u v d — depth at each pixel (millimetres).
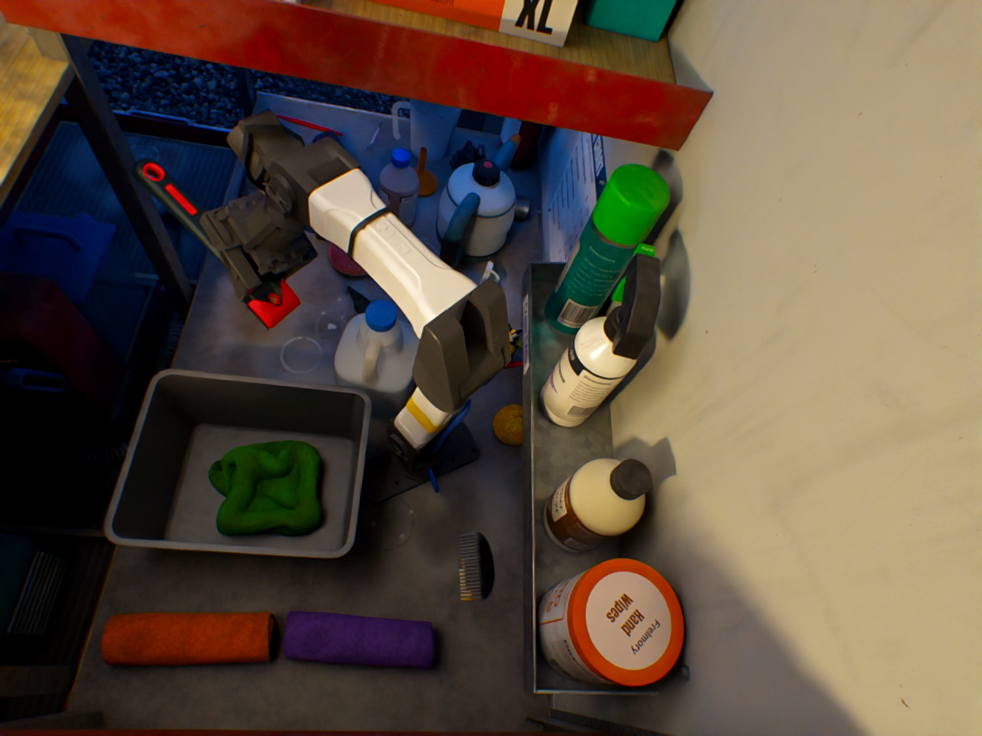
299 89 2609
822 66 396
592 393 606
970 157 282
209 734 481
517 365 1060
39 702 822
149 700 729
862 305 339
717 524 463
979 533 258
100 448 992
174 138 1326
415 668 808
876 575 310
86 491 943
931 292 295
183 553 812
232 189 1111
